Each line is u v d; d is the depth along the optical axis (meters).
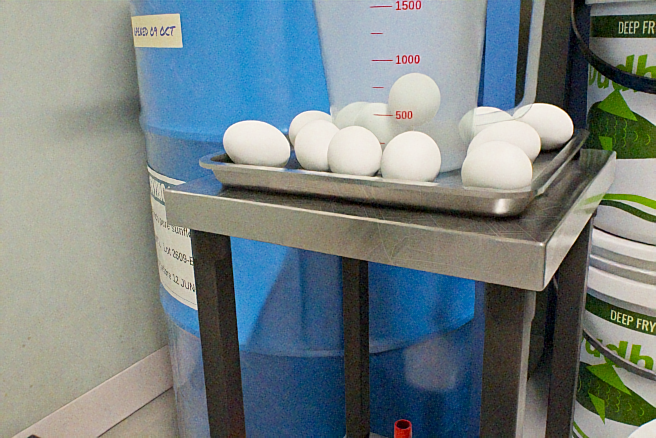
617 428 0.852
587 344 0.865
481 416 0.424
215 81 0.774
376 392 0.882
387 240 0.409
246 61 0.751
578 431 0.919
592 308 0.842
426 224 0.398
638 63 0.725
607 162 0.557
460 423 0.994
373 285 0.833
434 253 0.395
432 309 0.883
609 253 0.797
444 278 0.884
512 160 0.394
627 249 0.768
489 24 0.684
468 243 0.381
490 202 0.397
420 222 0.402
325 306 0.833
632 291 0.777
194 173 0.834
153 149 0.901
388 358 0.872
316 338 0.847
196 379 0.958
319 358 0.851
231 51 0.753
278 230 0.453
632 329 0.797
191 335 0.930
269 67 0.747
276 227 0.454
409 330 0.872
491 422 0.421
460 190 0.394
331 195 0.454
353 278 0.755
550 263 0.376
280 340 0.854
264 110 0.763
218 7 0.743
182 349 0.972
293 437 0.898
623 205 0.784
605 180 0.555
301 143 0.511
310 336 0.846
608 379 0.843
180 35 0.781
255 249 0.824
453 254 0.388
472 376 0.814
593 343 0.837
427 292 0.871
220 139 0.788
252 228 0.465
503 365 0.405
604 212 0.815
